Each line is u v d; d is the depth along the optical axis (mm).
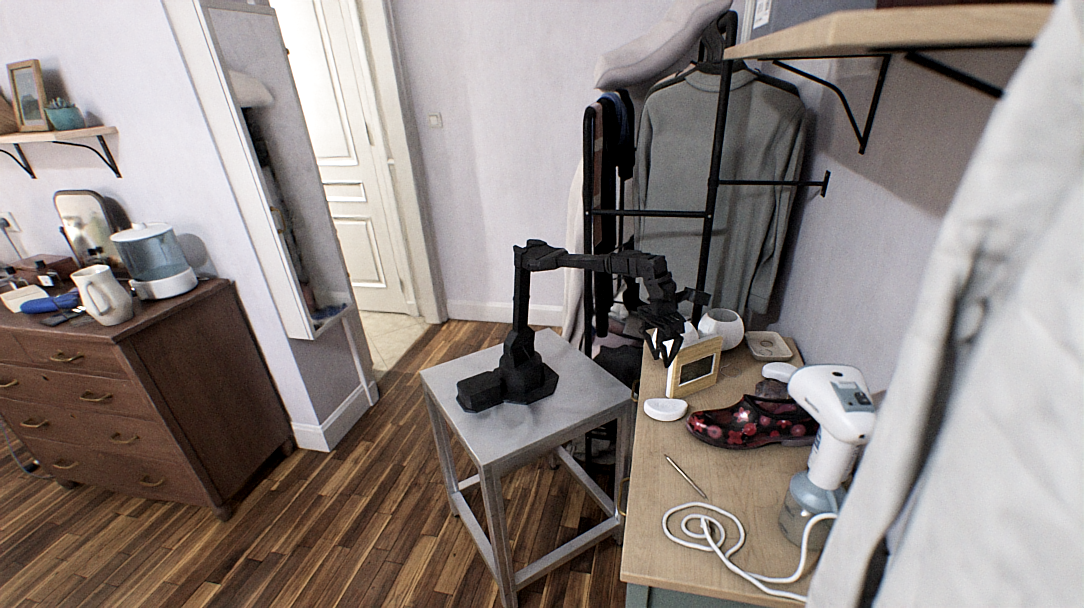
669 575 706
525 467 1975
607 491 1846
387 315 3283
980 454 246
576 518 1739
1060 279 202
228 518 1778
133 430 1567
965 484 255
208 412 1655
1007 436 229
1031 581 218
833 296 1072
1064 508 201
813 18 549
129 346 1379
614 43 2199
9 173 1702
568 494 1840
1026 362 217
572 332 2333
